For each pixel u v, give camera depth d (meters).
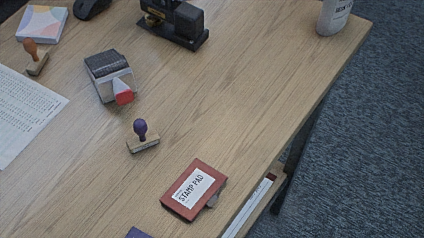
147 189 0.795
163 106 0.877
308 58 0.915
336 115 1.960
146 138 0.822
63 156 0.835
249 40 0.945
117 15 0.998
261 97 0.876
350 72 2.066
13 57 0.956
